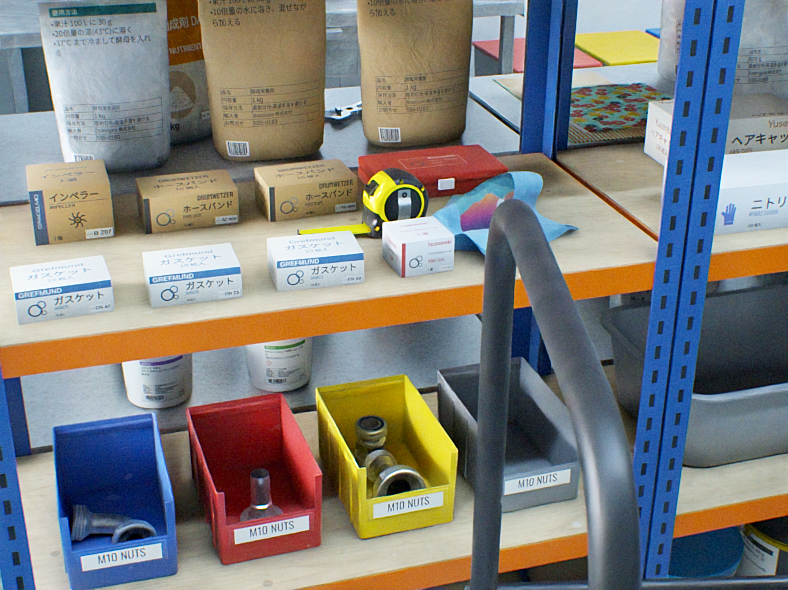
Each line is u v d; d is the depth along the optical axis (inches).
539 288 32.75
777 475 74.87
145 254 58.90
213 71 74.17
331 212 68.30
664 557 72.14
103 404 82.29
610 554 25.46
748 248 64.29
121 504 71.52
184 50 77.74
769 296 85.59
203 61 78.82
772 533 83.65
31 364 54.59
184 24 77.63
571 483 71.62
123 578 64.93
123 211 68.63
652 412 66.93
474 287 60.00
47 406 82.02
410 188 64.36
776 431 75.44
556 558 69.63
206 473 66.72
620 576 25.42
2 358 54.04
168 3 76.65
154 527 69.49
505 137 81.20
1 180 73.17
